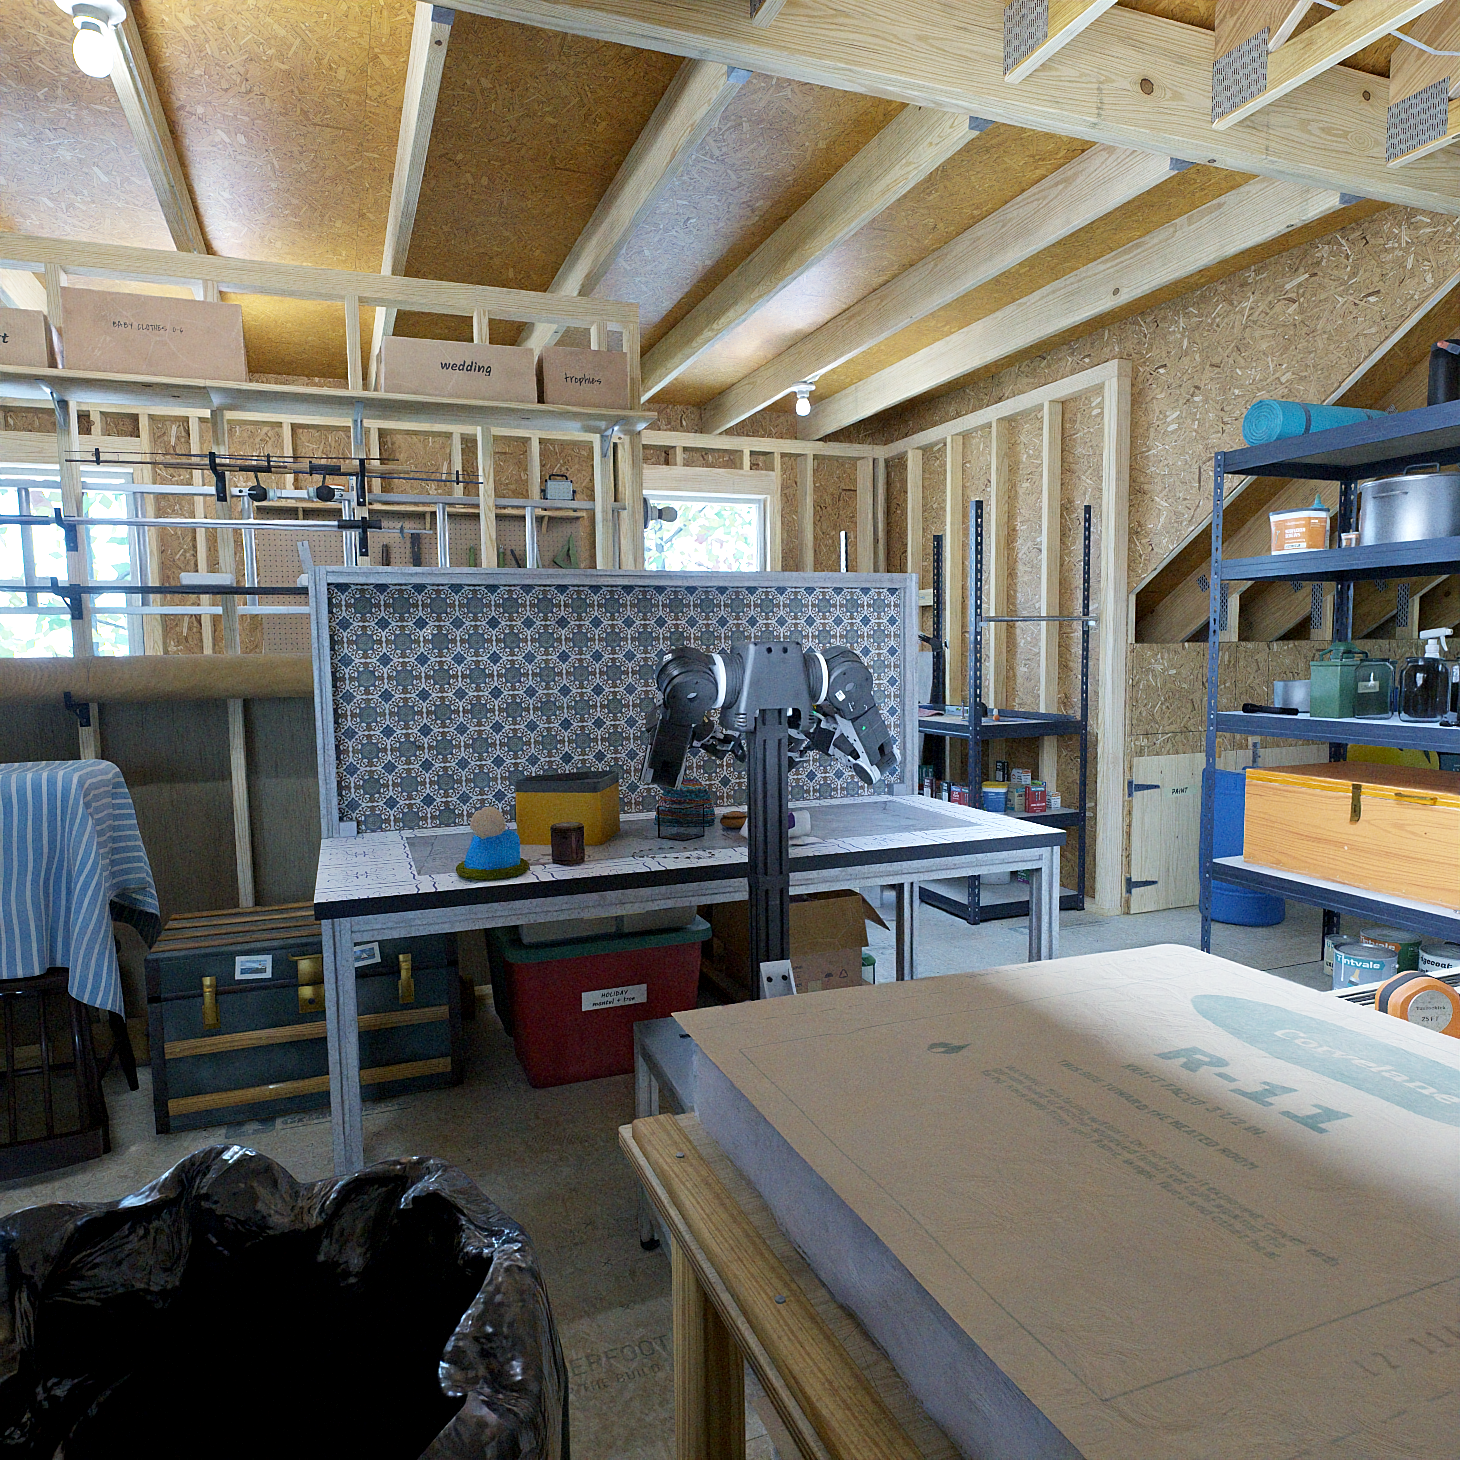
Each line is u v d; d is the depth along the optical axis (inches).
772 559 234.78
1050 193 119.23
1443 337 147.52
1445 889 108.26
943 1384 21.20
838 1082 31.43
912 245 139.82
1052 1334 19.87
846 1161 26.68
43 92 98.70
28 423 185.31
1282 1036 34.88
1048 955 95.20
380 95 100.14
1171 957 43.39
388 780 98.65
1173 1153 26.72
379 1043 109.07
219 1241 28.92
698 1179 31.30
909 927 118.65
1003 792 179.33
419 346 119.99
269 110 102.59
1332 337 137.95
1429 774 123.13
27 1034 127.31
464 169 115.79
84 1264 27.91
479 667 100.83
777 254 133.76
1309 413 124.27
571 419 130.24
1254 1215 23.84
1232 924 173.67
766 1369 24.15
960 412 218.73
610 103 102.25
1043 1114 29.06
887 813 104.90
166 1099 101.88
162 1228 29.62
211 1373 31.96
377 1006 108.69
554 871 80.08
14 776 92.17
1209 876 133.44
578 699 104.60
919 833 93.81
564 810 90.17
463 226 131.32
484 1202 28.91
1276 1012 36.85
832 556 246.41
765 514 235.56
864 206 112.25
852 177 114.42
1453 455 125.11
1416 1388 18.25
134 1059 113.42
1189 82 96.29
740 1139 32.13
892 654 117.11
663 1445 62.07
